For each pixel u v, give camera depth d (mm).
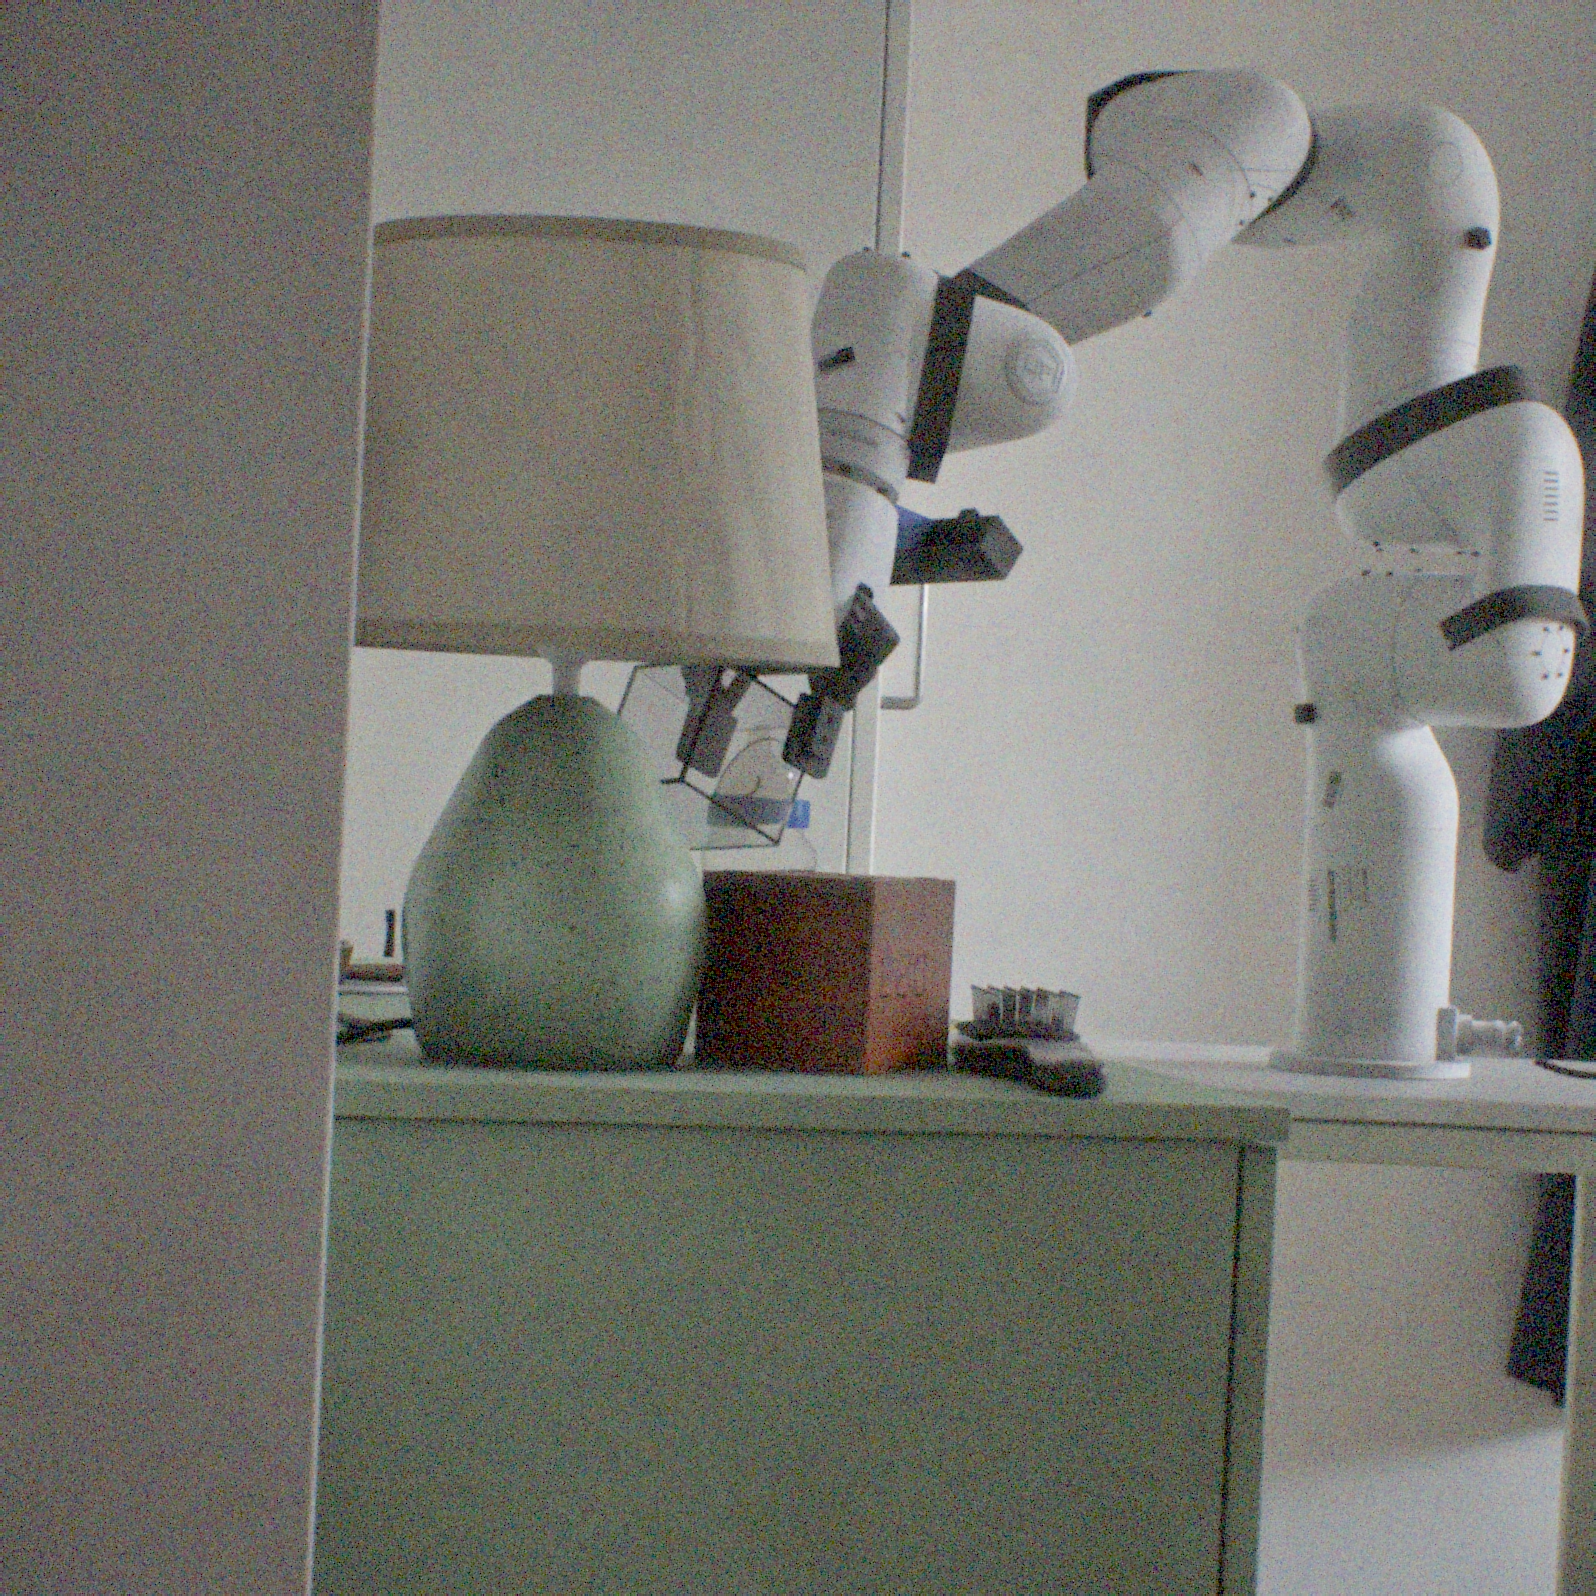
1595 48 3813
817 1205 1939
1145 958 3741
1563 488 2709
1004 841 3710
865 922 2050
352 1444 1895
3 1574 1644
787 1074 2035
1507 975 3816
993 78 3691
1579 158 3812
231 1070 1659
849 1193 1942
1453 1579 3819
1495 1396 3823
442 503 1944
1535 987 3822
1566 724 3683
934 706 3693
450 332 1955
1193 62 3730
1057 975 3723
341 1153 1890
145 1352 1654
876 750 3061
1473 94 3789
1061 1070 1973
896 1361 1949
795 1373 1938
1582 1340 2966
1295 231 2772
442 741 2989
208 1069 1657
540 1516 1914
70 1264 1647
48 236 1636
